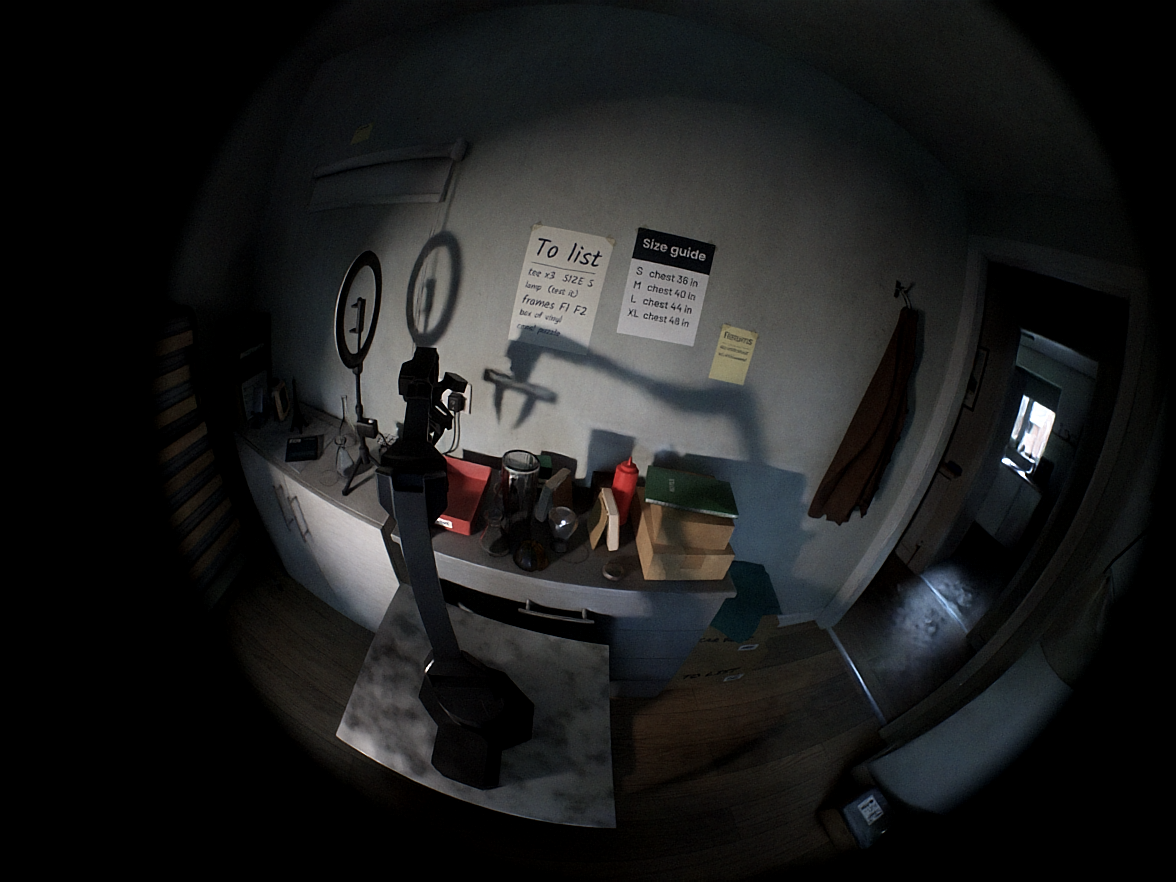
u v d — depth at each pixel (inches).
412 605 18.38
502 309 33.40
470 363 34.43
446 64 20.88
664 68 27.02
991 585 61.12
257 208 15.14
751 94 29.23
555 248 32.43
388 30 12.27
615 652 30.33
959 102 16.37
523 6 19.07
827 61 24.87
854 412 43.80
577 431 38.56
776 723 32.95
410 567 11.30
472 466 33.93
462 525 25.69
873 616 59.42
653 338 36.73
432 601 11.54
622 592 26.34
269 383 22.79
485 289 32.45
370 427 24.66
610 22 23.11
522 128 27.43
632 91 27.79
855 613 61.13
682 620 29.52
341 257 26.76
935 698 19.76
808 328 39.04
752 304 37.22
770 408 41.34
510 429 37.32
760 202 33.84
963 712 10.34
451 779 4.95
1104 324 18.76
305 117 13.95
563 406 37.47
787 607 56.16
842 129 31.52
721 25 24.12
